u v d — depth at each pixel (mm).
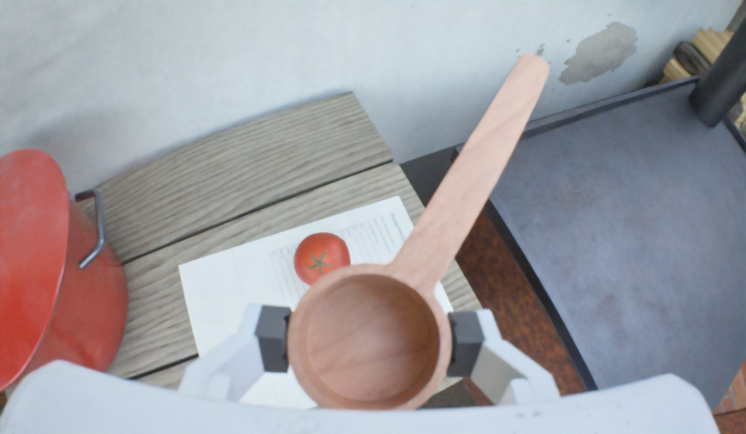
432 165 1017
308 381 111
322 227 482
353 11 488
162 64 411
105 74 370
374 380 130
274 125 550
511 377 104
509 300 574
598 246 508
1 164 283
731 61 552
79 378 72
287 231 475
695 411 70
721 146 685
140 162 528
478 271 639
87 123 410
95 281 322
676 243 527
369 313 137
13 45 244
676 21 870
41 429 54
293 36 482
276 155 526
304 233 476
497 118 138
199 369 93
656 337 448
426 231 125
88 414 64
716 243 540
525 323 549
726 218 574
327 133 551
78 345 289
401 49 597
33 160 291
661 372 423
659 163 608
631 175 582
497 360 108
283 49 494
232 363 101
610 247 510
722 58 582
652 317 462
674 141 649
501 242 542
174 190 487
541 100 968
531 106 140
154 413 70
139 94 428
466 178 131
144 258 439
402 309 137
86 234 322
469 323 121
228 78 490
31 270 237
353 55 564
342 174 522
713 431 62
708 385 410
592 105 615
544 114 1054
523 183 544
